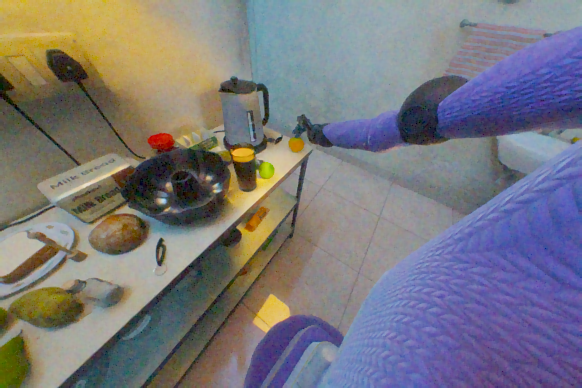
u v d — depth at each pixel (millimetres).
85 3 380
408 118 250
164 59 537
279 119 2249
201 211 422
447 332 85
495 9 965
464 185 1564
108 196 444
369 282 1202
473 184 1521
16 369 255
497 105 171
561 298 68
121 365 527
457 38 1095
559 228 73
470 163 1443
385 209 1647
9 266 339
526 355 62
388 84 1422
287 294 1110
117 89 482
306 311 1059
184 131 695
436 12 1078
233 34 678
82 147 478
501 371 63
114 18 421
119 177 447
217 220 482
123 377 512
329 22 1387
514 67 159
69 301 308
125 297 350
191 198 480
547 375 56
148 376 518
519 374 60
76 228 433
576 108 137
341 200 1673
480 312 82
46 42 348
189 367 778
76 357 290
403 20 1171
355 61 1448
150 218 468
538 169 95
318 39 1496
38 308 290
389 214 1612
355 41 1371
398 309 123
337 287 1163
